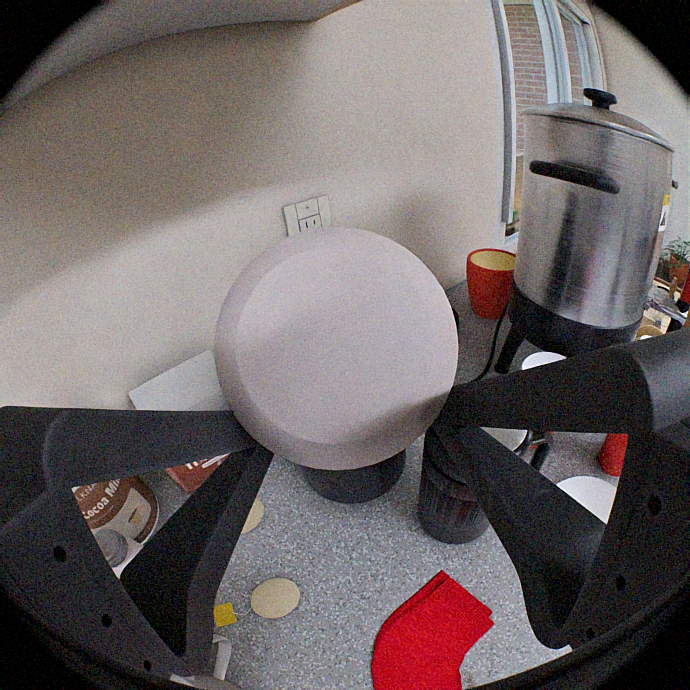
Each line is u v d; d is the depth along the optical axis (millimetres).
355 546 327
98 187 268
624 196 235
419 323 71
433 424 98
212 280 403
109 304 331
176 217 340
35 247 247
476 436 77
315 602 280
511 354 477
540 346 394
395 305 71
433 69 439
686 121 635
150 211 318
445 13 384
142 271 342
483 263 633
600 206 257
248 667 221
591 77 903
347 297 71
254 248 420
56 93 177
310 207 436
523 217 366
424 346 70
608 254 278
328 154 418
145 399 380
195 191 340
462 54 452
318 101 370
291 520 359
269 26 277
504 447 72
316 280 72
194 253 373
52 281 275
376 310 71
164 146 293
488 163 629
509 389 52
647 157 199
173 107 276
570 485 322
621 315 312
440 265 674
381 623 256
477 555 297
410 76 424
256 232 411
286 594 284
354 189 470
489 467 66
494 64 512
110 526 291
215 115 308
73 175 243
